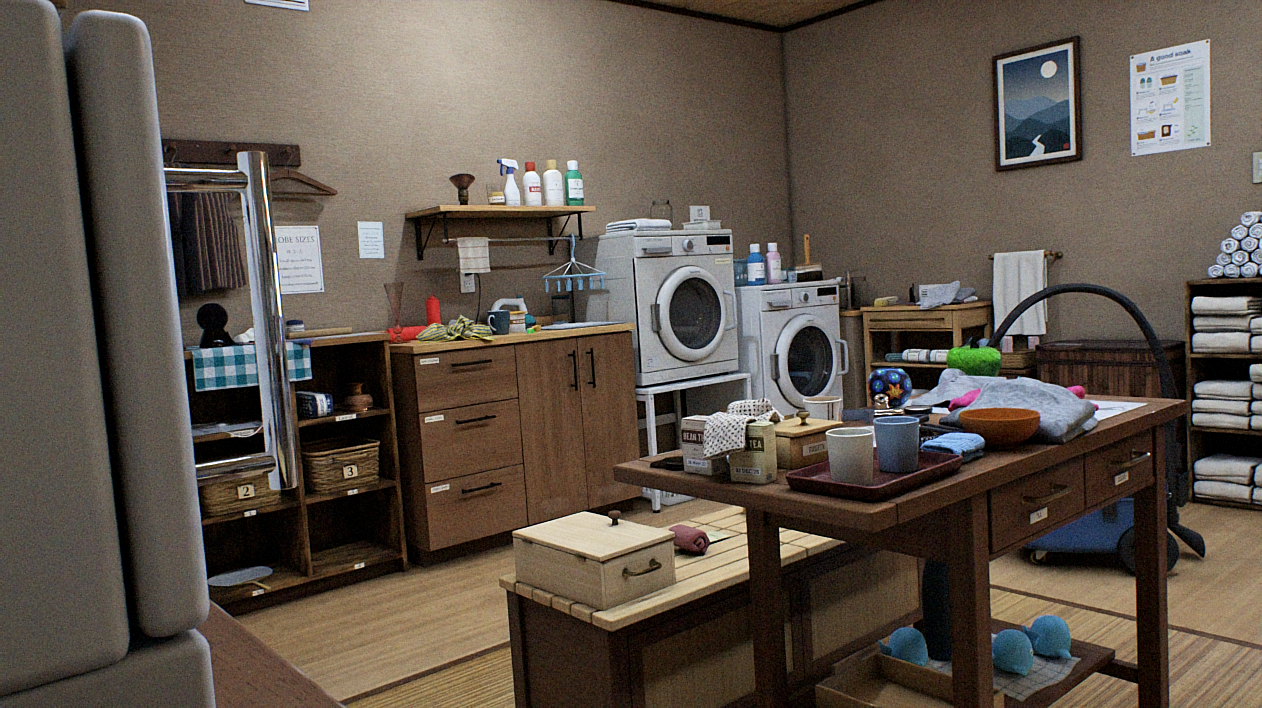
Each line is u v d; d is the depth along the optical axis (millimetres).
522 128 4176
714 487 1320
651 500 4224
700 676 1806
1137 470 1707
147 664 328
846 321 4768
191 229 3188
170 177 359
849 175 5056
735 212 5094
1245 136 3606
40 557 303
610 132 4508
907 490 1208
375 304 3734
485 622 2830
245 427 3075
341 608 3045
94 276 327
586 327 3820
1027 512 1433
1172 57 3772
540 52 4231
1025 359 4103
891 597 2225
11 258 297
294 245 3514
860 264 5060
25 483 300
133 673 325
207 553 3315
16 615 299
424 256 3871
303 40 3522
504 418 3572
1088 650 1896
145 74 324
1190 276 3806
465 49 3978
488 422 3526
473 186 4017
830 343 4627
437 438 3386
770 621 1661
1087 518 2885
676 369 4156
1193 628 2444
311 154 3551
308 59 3536
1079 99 4057
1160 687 1798
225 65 3340
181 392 333
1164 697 1810
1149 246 3915
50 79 303
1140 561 1802
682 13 4791
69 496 308
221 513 2995
